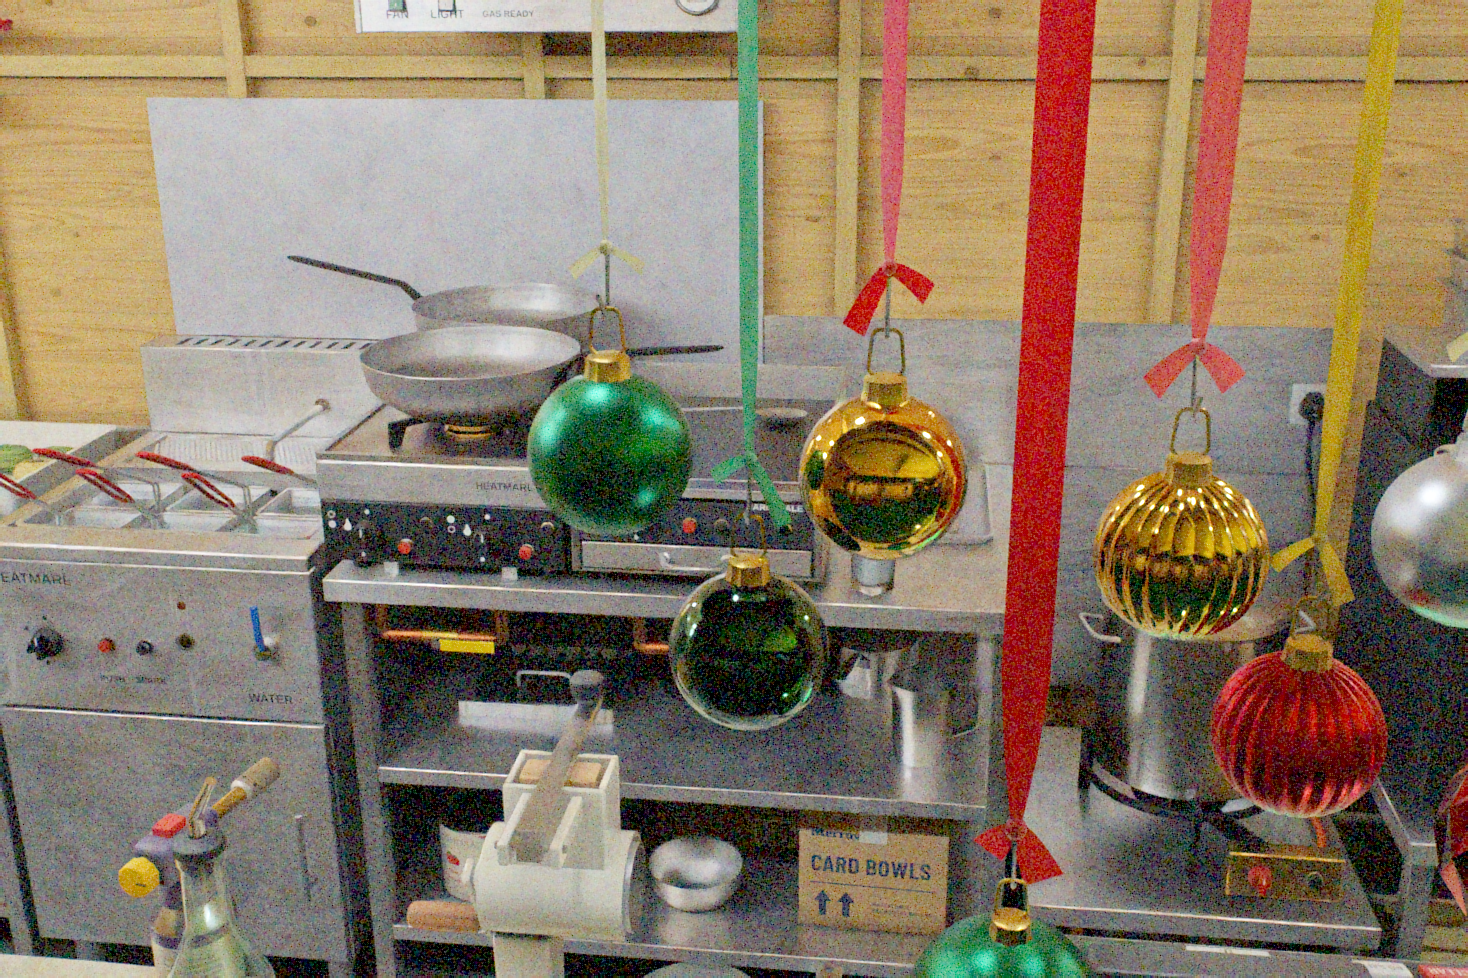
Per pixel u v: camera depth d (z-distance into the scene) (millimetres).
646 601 2406
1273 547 2992
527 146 2932
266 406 3074
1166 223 2822
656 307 3002
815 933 2684
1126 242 2887
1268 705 526
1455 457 506
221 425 3101
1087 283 2922
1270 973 795
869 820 2617
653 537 2379
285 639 2518
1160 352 2898
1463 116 2735
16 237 3190
